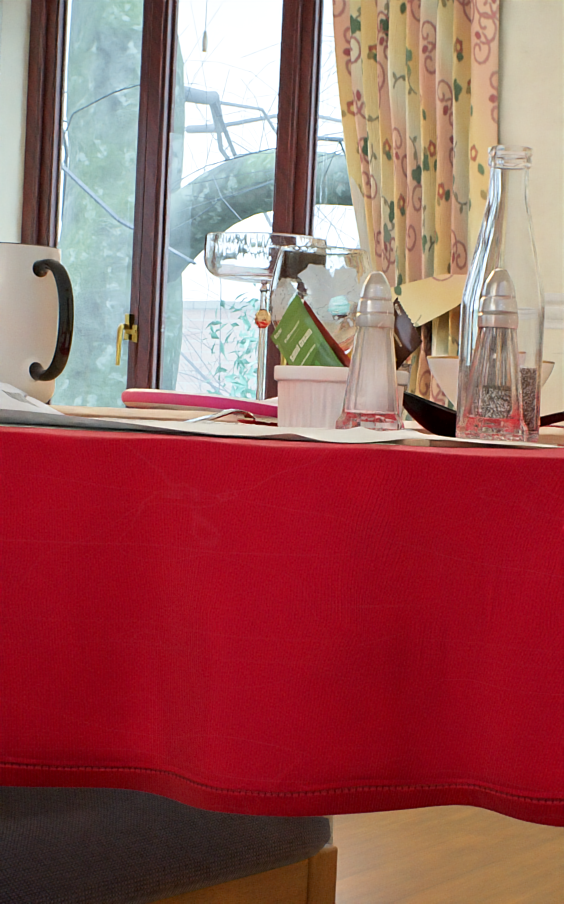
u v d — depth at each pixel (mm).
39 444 867
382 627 825
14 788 1458
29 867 1302
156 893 1379
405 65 4595
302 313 1454
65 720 862
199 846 1428
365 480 826
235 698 819
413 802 833
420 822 3893
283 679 815
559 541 817
